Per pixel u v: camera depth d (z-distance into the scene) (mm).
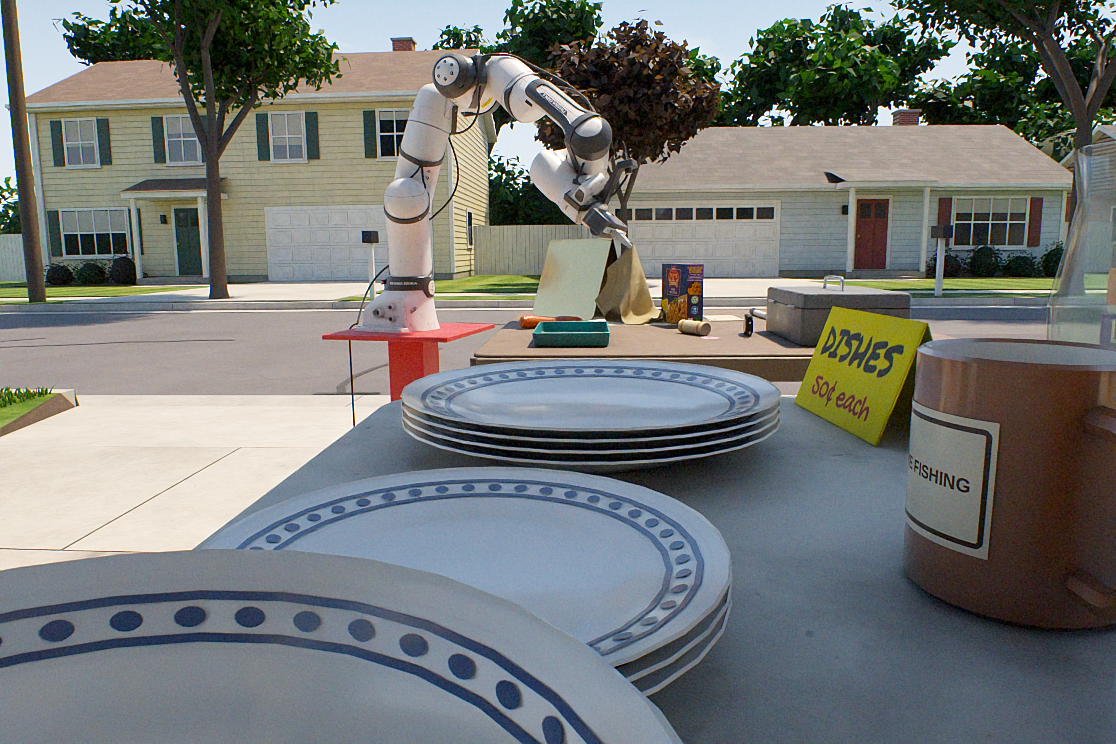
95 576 126
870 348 556
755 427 461
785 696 225
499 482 351
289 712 123
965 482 265
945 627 264
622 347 1236
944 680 231
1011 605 259
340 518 313
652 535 291
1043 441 247
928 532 282
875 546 338
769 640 258
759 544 343
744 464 471
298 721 123
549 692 99
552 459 450
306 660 124
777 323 1377
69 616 123
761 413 471
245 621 127
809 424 576
